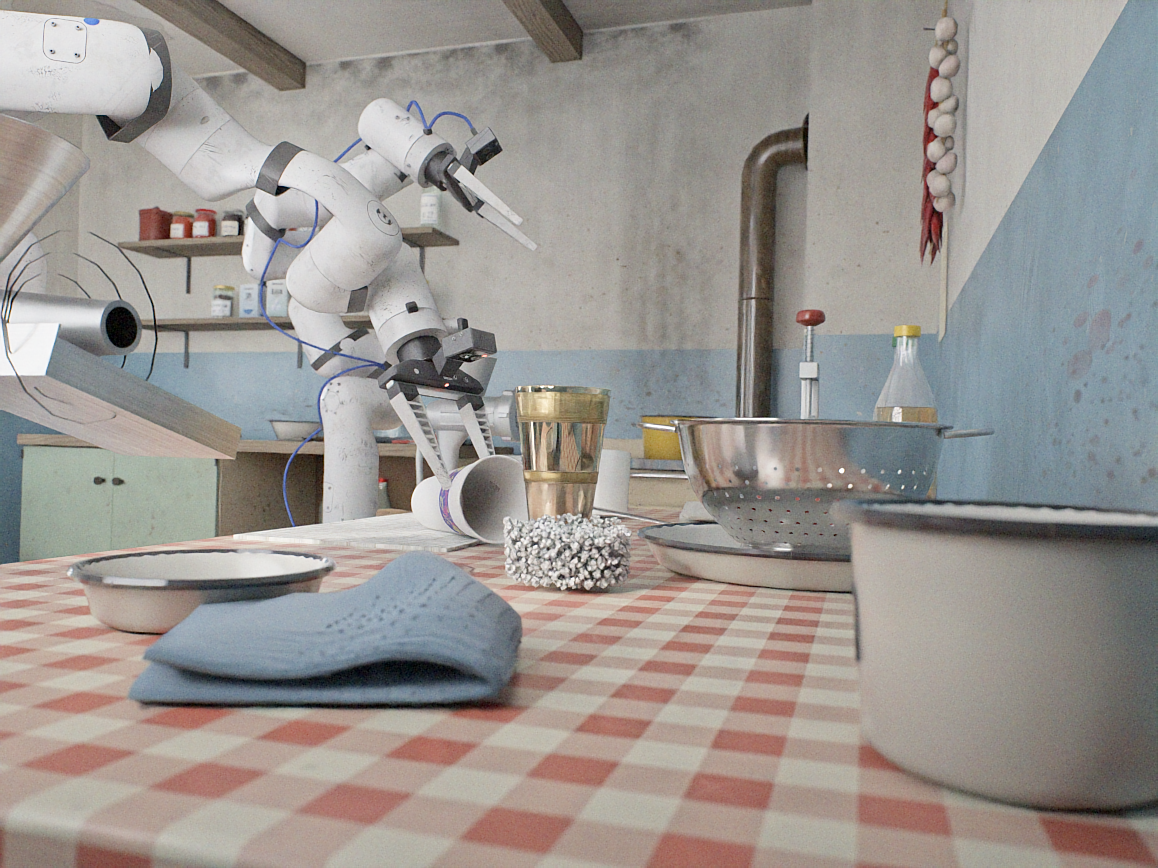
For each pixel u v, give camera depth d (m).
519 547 0.662
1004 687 0.272
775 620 0.575
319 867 0.229
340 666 0.360
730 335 3.301
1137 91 0.703
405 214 3.696
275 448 3.110
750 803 0.274
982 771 0.276
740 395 3.092
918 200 2.761
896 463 0.717
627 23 3.415
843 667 0.452
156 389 0.613
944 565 0.281
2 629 0.488
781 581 0.694
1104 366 0.781
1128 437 0.704
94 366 0.563
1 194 0.600
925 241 2.283
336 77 3.801
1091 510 0.353
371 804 0.265
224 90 3.965
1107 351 0.772
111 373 0.576
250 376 3.902
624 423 3.412
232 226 3.761
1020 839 0.253
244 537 0.954
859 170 2.813
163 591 0.471
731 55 3.316
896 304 2.775
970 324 1.816
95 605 0.490
